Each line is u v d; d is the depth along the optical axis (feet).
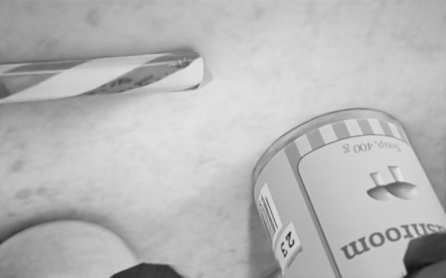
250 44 1.121
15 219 1.257
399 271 1.109
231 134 1.244
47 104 1.101
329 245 1.163
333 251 1.156
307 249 1.187
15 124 1.112
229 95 1.182
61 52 1.042
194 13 1.055
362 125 1.259
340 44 1.167
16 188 1.207
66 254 1.149
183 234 1.401
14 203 1.230
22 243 1.171
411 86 1.277
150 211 1.331
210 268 1.501
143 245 1.395
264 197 1.289
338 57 1.185
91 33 1.033
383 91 1.268
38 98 1.029
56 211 1.270
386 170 1.211
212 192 1.336
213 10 1.060
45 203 1.249
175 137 1.217
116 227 1.339
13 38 1.006
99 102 1.124
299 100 1.230
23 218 1.260
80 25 1.019
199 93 1.163
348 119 1.263
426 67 1.254
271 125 1.254
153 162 1.245
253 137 1.263
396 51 1.209
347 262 1.138
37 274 1.125
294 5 1.091
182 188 1.308
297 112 1.249
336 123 1.257
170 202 1.327
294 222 1.217
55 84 1.022
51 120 1.125
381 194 1.182
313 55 1.169
